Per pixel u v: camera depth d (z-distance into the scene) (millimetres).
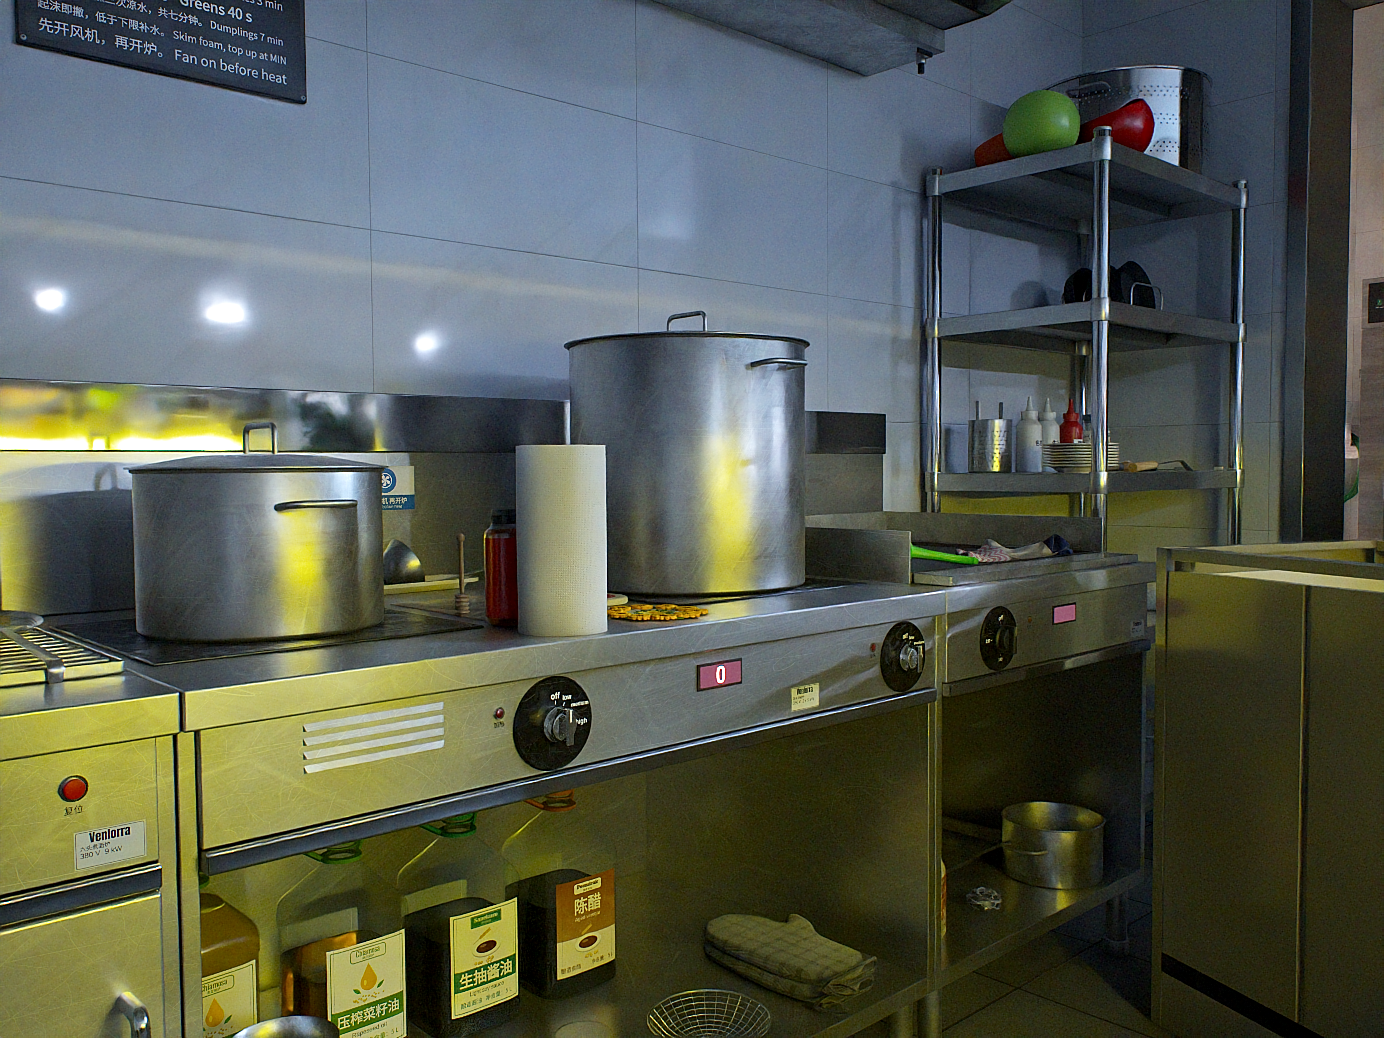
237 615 1329
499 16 2149
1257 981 1902
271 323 1875
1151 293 3247
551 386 2253
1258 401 3221
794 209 2708
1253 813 1902
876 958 1881
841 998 1821
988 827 2608
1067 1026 2106
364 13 1968
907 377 3019
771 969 1862
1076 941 2480
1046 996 2225
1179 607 2043
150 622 1359
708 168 2518
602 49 2313
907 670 1810
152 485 1344
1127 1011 2162
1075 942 2475
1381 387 5527
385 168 2003
